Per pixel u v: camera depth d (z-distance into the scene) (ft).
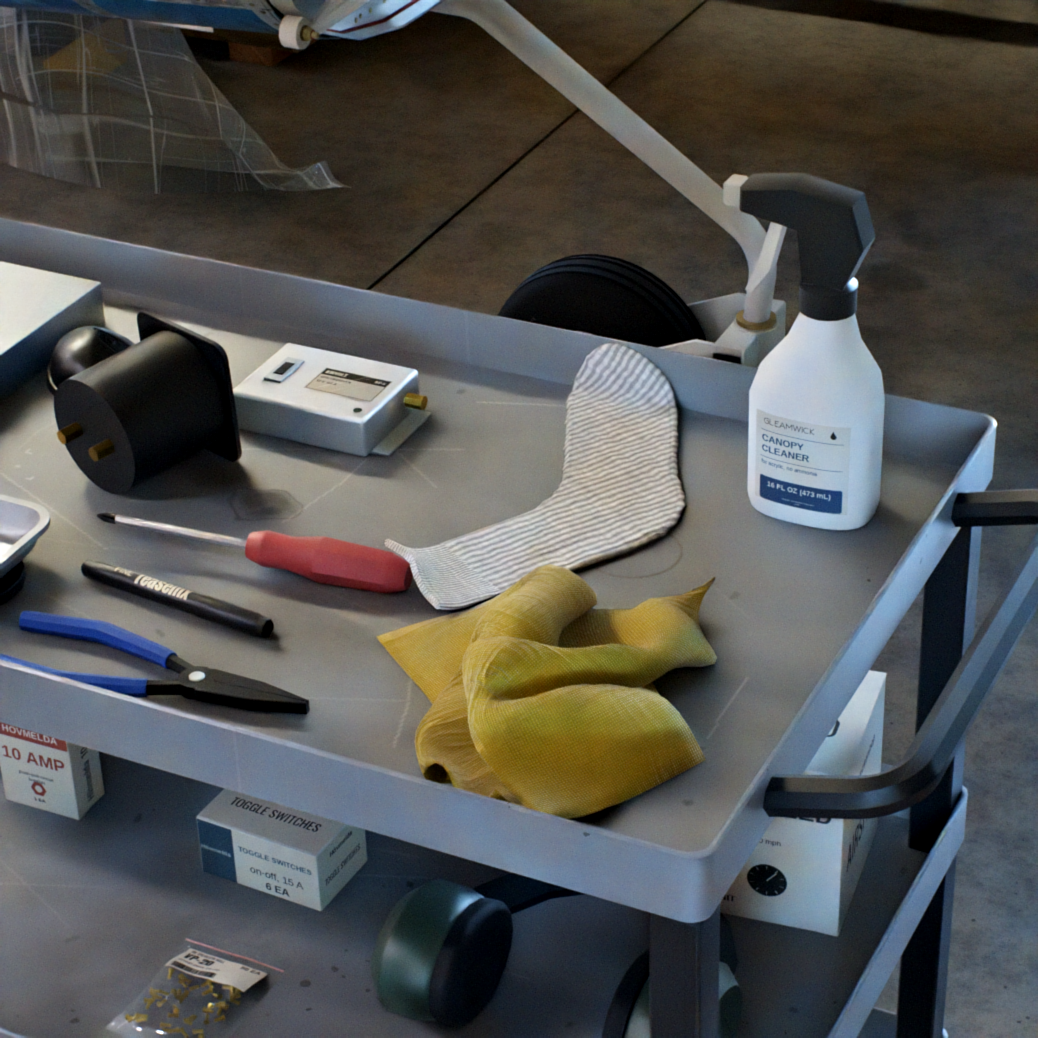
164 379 5.219
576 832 4.132
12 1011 5.355
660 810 4.361
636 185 13.131
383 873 5.703
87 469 5.323
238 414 5.490
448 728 4.495
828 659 4.723
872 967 5.204
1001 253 12.346
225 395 5.293
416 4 9.518
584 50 14.728
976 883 8.411
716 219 9.845
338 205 13.035
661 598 4.774
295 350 5.617
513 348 5.654
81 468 5.339
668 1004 4.255
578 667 4.526
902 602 4.799
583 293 10.165
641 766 4.406
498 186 13.172
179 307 6.011
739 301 10.288
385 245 12.622
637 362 5.505
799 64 14.454
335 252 12.572
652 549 5.060
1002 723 9.149
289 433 5.452
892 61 14.454
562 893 5.483
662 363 5.496
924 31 14.830
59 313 5.772
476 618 4.817
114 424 5.160
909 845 5.718
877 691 5.501
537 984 5.380
